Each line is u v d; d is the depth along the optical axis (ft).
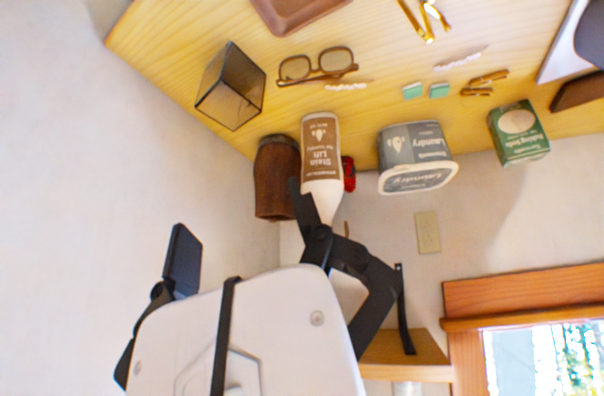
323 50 0.881
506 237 1.471
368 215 2.044
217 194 1.453
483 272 1.482
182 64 0.876
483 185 1.663
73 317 0.544
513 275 1.336
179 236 0.391
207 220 1.324
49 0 0.506
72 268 0.569
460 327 1.339
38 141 0.501
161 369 0.192
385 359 1.108
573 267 1.152
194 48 0.808
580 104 0.943
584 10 0.513
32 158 0.484
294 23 0.723
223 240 1.454
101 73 0.709
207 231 1.311
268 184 1.382
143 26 0.670
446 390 1.335
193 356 0.197
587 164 1.295
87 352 0.561
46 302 0.479
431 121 1.324
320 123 1.259
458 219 1.687
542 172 1.456
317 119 1.272
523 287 1.281
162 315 0.237
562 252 1.246
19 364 0.386
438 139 1.268
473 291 1.437
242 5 0.667
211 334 0.212
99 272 0.656
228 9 0.674
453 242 1.655
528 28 0.656
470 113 1.234
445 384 1.353
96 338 0.599
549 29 0.638
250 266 1.733
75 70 0.610
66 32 0.570
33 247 0.469
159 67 0.867
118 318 0.693
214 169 1.446
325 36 0.813
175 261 0.353
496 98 1.074
